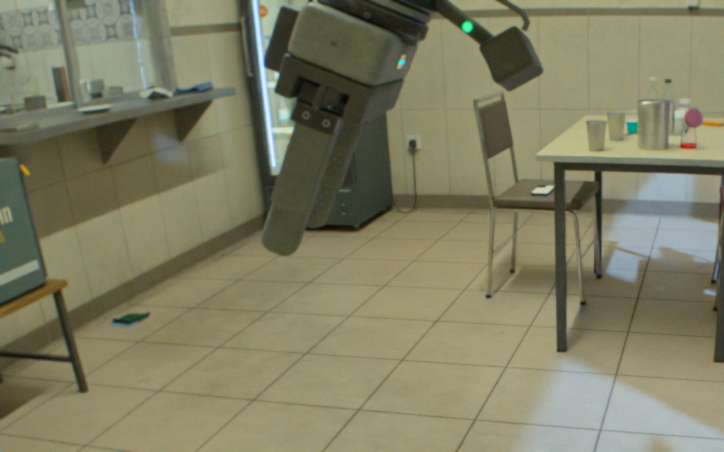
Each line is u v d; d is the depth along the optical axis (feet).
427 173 16.343
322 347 9.941
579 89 15.066
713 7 13.976
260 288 12.141
